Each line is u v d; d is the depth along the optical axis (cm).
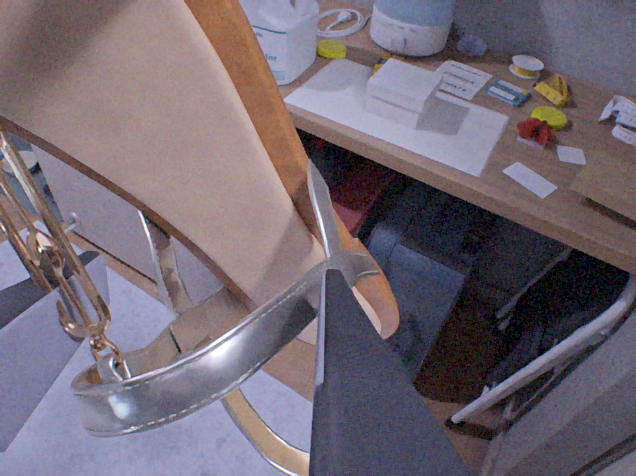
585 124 91.5
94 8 9.8
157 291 152.0
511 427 119.3
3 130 8.3
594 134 89.4
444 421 131.5
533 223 73.4
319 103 87.7
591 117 93.6
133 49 10.6
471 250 103.0
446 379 140.2
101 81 11.3
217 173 13.5
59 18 10.0
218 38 10.7
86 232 154.8
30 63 10.9
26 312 8.7
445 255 101.6
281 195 14.1
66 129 12.6
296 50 87.4
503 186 76.2
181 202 14.5
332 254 13.6
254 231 15.2
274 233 15.3
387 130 83.8
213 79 11.2
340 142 83.8
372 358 7.9
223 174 13.5
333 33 107.0
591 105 96.9
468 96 94.1
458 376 141.2
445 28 100.1
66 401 45.5
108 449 43.0
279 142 13.0
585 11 96.5
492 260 149.8
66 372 47.5
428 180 78.9
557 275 117.4
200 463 42.9
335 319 9.2
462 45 107.0
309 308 12.0
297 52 88.1
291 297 11.5
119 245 146.9
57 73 11.2
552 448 89.6
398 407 6.7
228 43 10.8
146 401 9.4
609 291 83.4
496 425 131.2
